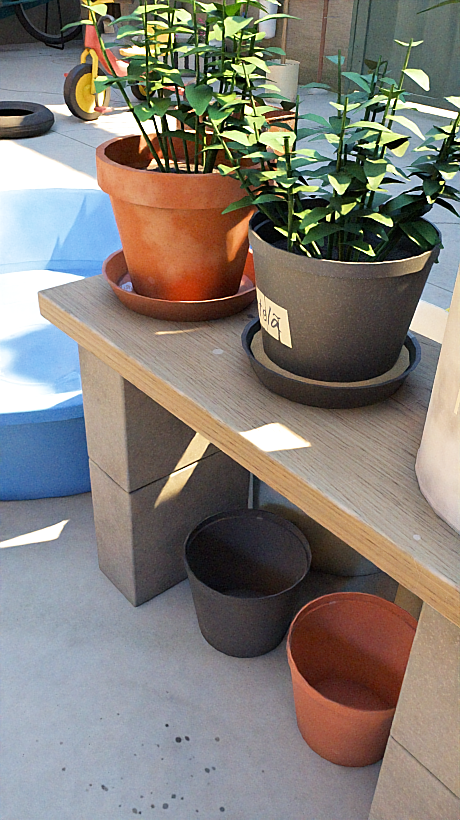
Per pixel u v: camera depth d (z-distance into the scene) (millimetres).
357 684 852
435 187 517
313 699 712
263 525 923
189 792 743
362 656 839
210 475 915
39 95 3687
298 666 804
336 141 496
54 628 910
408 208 547
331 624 821
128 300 715
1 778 750
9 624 914
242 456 565
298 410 588
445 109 3509
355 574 992
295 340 569
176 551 940
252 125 542
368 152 598
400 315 557
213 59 4259
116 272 774
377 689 842
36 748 778
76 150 2819
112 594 959
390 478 518
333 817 726
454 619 443
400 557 462
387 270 516
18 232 1713
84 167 2628
